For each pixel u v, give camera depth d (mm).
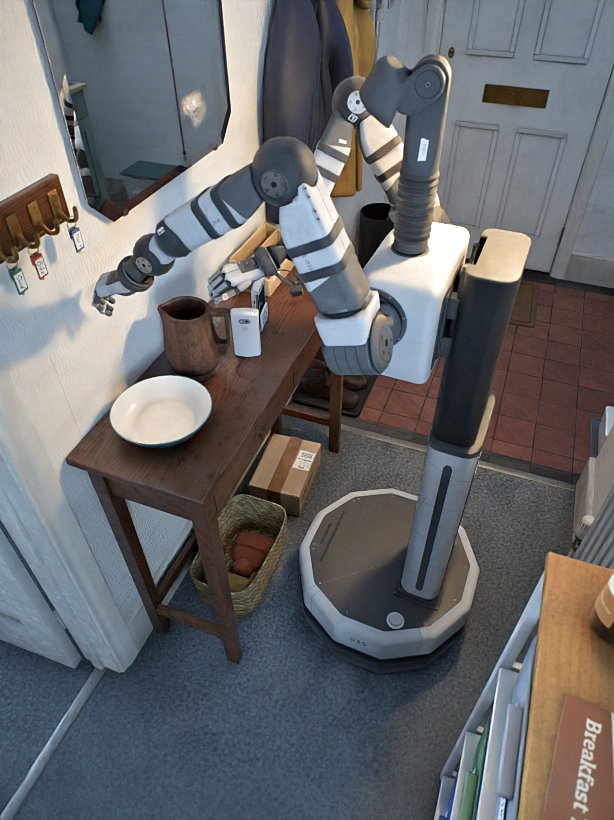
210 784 1496
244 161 1657
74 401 1212
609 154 2819
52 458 1190
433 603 1576
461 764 1189
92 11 978
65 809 1457
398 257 1032
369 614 1573
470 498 2164
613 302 3114
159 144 1242
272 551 1831
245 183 804
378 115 880
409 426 2442
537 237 3197
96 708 1634
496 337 1004
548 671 694
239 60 1495
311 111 1652
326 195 830
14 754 1549
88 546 1360
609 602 686
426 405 2536
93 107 1036
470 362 1052
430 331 999
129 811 1454
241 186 809
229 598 1488
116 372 1326
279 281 1704
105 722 1607
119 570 1557
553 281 3273
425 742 1564
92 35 991
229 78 1471
